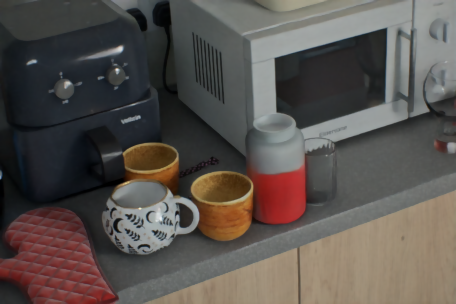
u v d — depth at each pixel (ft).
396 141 5.980
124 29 5.286
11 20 5.390
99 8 5.481
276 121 5.198
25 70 5.080
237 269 5.300
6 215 5.476
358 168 5.722
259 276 5.401
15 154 5.368
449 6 5.901
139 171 5.285
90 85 5.243
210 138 6.140
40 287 4.722
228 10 5.710
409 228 5.826
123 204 5.247
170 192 5.069
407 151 5.866
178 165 5.422
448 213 5.938
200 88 6.152
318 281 5.642
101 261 5.040
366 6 5.667
